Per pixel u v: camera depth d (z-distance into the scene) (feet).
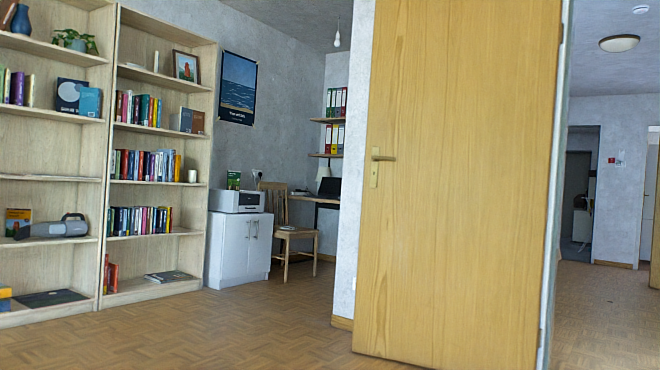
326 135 15.249
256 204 12.068
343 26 13.561
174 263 11.448
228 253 11.161
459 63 6.971
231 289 11.220
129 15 9.345
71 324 7.979
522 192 6.617
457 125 6.967
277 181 14.751
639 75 16.597
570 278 16.068
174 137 11.216
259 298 10.557
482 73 6.846
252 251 11.874
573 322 10.333
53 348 6.886
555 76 6.569
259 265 12.135
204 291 10.851
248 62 13.311
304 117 15.742
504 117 6.723
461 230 6.920
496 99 6.768
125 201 10.231
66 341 7.194
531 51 6.604
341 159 16.013
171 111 11.097
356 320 7.505
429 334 7.069
